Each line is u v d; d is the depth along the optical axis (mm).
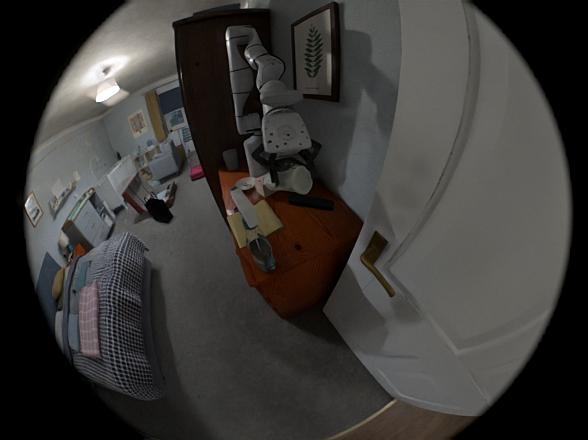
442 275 197
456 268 168
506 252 78
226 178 832
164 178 2841
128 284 695
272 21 459
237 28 262
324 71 421
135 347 396
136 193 1784
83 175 1000
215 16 293
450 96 97
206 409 369
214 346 827
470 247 141
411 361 287
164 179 2803
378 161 436
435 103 122
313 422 388
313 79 491
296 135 313
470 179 124
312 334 947
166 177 2863
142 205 1874
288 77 650
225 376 653
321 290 864
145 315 765
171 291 1118
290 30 421
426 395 181
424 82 117
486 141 82
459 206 150
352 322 648
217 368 691
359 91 370
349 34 254
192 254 1453
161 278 1200
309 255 479
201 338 855
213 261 1406
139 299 725
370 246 348
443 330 193
